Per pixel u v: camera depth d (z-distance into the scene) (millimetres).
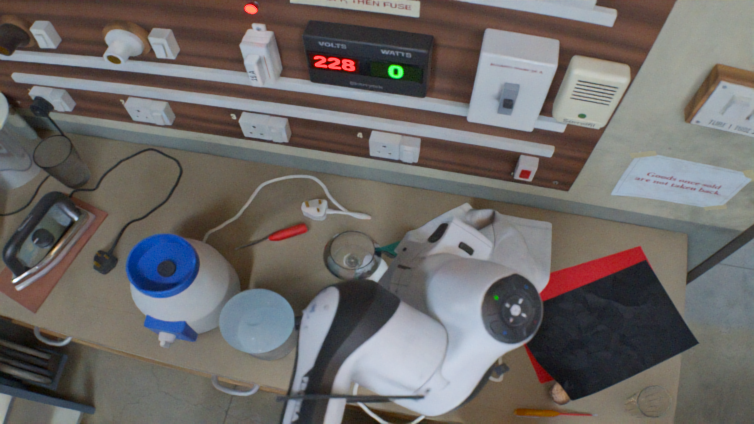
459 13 709
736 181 935
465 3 690
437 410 556
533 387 1019
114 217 1195
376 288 541
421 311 620
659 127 858
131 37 848
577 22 676
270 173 1235
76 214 1151
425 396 543
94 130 1269
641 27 656
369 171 1194
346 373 504
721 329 1884
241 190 1218
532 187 1118
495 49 702
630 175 998
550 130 900
